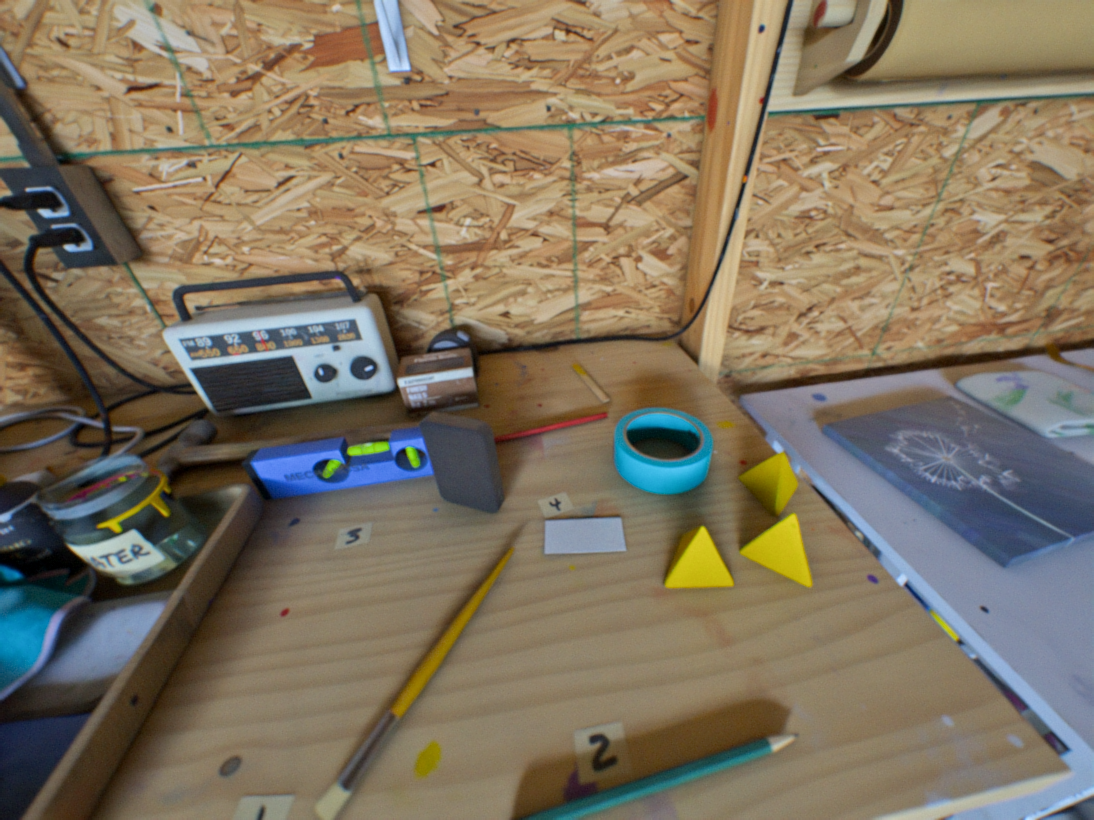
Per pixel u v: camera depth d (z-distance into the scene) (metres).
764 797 0.214
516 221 0.582
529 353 0.670
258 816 0.218
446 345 0.581
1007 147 0.632
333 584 0.332
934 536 0.476
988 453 0.561
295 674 0.277
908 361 0.842
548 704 0.254
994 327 0.828
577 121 0.528
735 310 0.715
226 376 0.507
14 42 0.417
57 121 0.453
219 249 0.544
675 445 0.456
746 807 0.211
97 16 0.416
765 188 0.610
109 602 0.315
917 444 0.584
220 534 0.340
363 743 0.243
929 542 0.470
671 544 0.348
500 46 0.476
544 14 0.467
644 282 0.661
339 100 0.480
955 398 0.673
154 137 0.473
